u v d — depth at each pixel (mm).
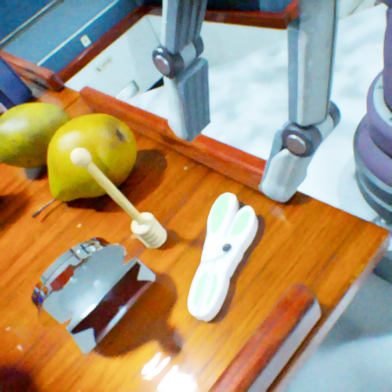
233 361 200
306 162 126
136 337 264
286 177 133
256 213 289
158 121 365
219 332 243
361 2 1297
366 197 306
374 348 305
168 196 339
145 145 401
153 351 253
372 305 325
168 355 247
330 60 95
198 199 322
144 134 402
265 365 194
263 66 606
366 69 509
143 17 1708
